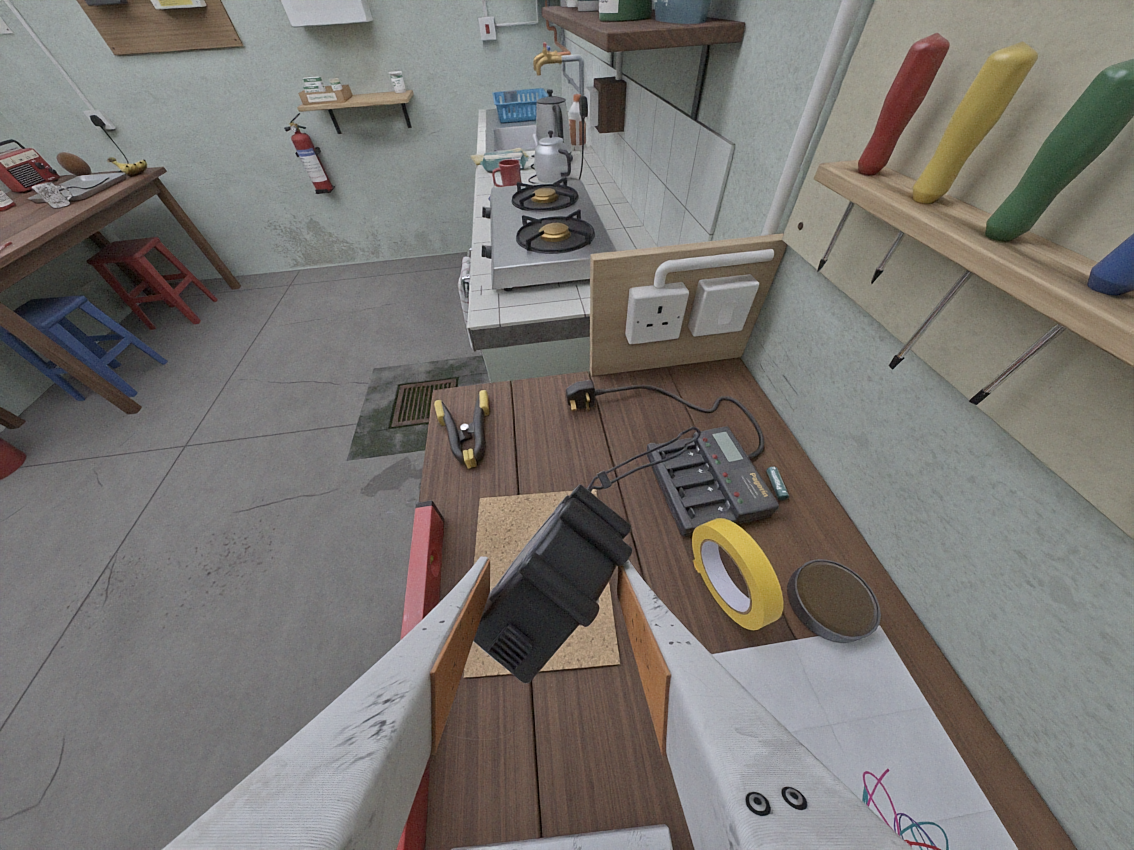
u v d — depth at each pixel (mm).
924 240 299
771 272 583
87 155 2265
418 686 83
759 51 562
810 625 410
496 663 406
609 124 1205
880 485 455
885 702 374
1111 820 290
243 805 56
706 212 765
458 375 2047
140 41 1950
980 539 355
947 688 380
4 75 1985
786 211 551
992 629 355
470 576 141
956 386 340
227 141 2305
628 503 528
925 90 312
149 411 1970
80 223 1834
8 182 1988
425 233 2858
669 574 463
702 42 588
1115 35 228
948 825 319
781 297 587
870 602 409
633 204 1229
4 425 1907
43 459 1788
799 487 533
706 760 69
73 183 2080
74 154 2254
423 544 446
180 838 52
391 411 1893
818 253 478
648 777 347
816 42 461
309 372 2120
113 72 2029
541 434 616
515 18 2082
